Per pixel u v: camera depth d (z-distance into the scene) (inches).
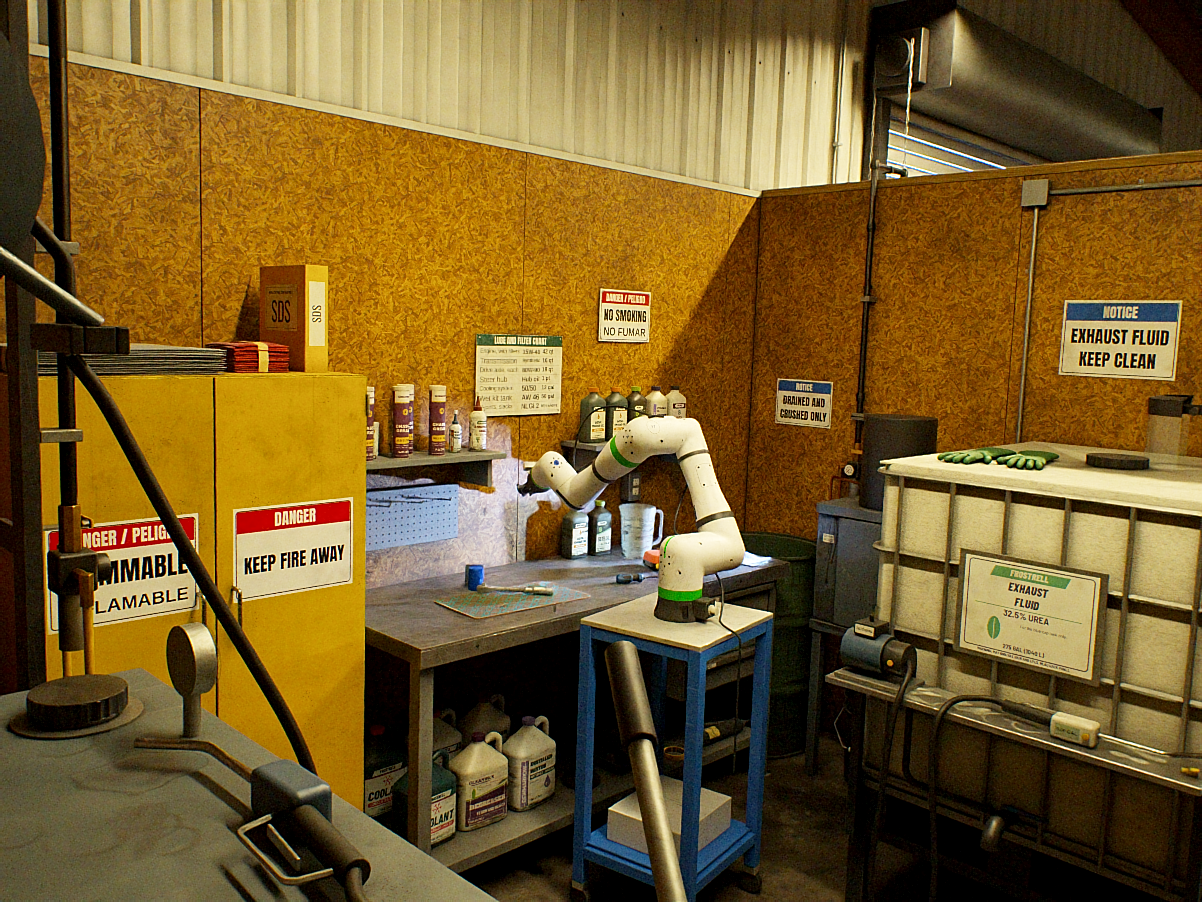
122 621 95.18
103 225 107.59
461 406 143.55
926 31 198.09
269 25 118.84
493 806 128.90
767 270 187.36
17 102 39.79
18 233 40.28
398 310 134.53
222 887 41.42
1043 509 107.71
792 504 186.32
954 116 222.37
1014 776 111.55
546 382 154.05
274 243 121.30
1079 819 106.85
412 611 125.37
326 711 111.88
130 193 109.19
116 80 107.03
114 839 44.92
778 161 190.53
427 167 135.44
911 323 167.72
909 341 168.15
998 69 210.22
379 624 119.47
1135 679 102.17
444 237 138.53
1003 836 112.36
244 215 118.33
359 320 130.54
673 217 171.01
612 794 138.51
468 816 126.64
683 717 166.48
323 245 125.86
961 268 161.16
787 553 186.68
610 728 161.55
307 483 107.36
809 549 182.56
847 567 157.33
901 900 129.07
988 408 159.32
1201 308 137.64
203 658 54.55
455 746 136.87
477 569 135.74
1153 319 141.78
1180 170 138.51
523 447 152.58
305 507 107.46
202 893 40.94
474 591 135.89
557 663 162.41
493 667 152.86
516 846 126.16
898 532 118.80
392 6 130.07
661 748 136.40
